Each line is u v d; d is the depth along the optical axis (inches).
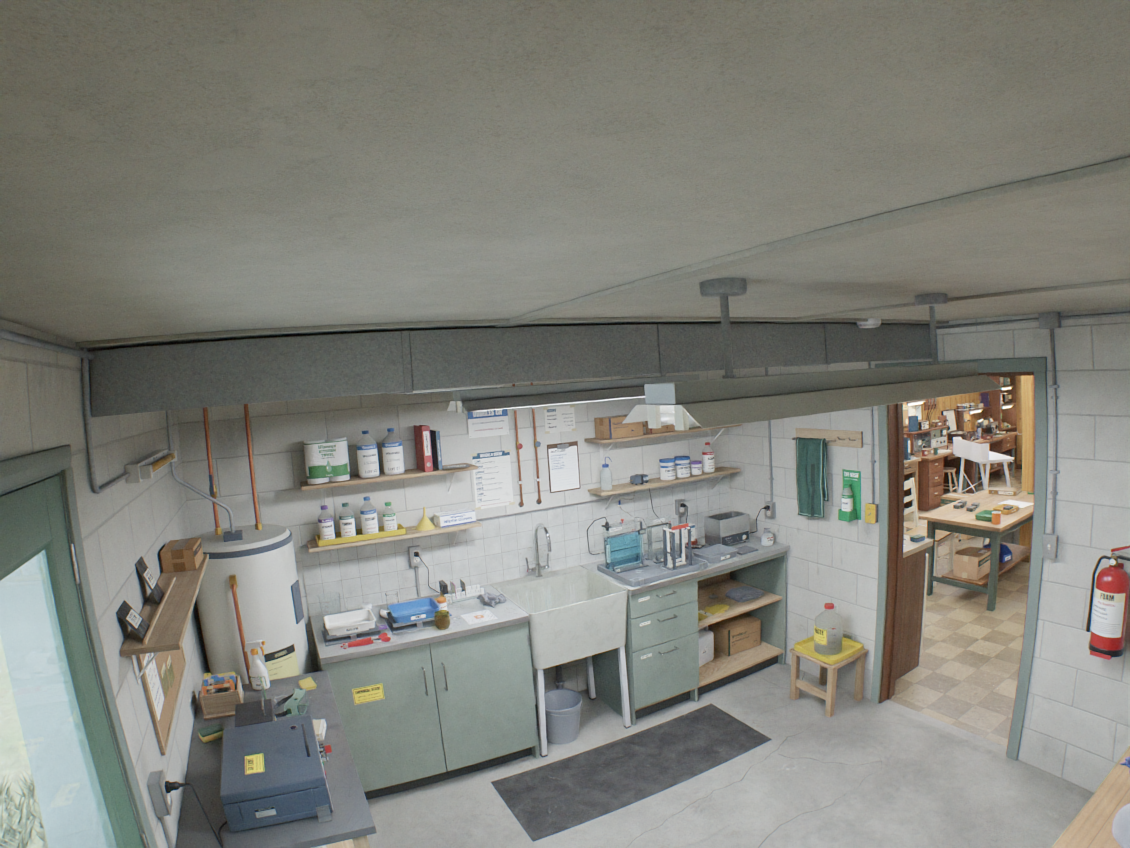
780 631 162.00
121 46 9.34
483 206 24.49
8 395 34.10
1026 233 30.85
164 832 52.24
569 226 28.95
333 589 129.66
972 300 67.05
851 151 19.13
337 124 15.08
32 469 36.49
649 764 121.96
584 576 152.66
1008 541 215.75
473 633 119.11
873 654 135.19
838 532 144.50
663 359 85.70
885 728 122.13
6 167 13.05
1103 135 15.43
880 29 11.09
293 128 14.88
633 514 164.42
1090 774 86.76
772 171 21.51
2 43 8.46
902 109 15.31
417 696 114.61
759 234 32.49
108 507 57.87
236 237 24.71
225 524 119.55
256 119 13.93
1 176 13.50
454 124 16.05
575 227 29.23
